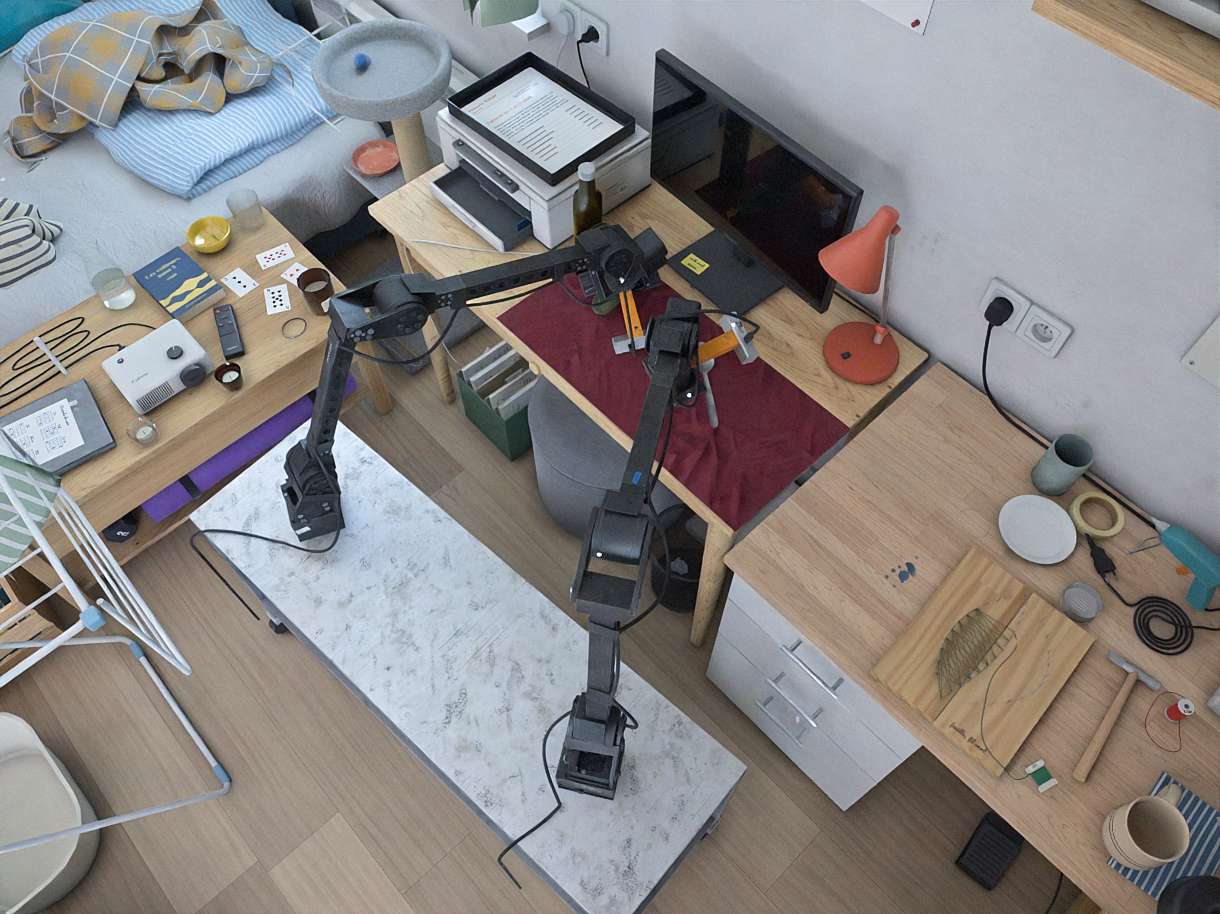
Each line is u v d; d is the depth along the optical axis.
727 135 1.638
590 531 1.154
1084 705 1.435
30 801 2.041
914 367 1.783
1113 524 1.595
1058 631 1.481
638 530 1.148
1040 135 1.350
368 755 2.109
